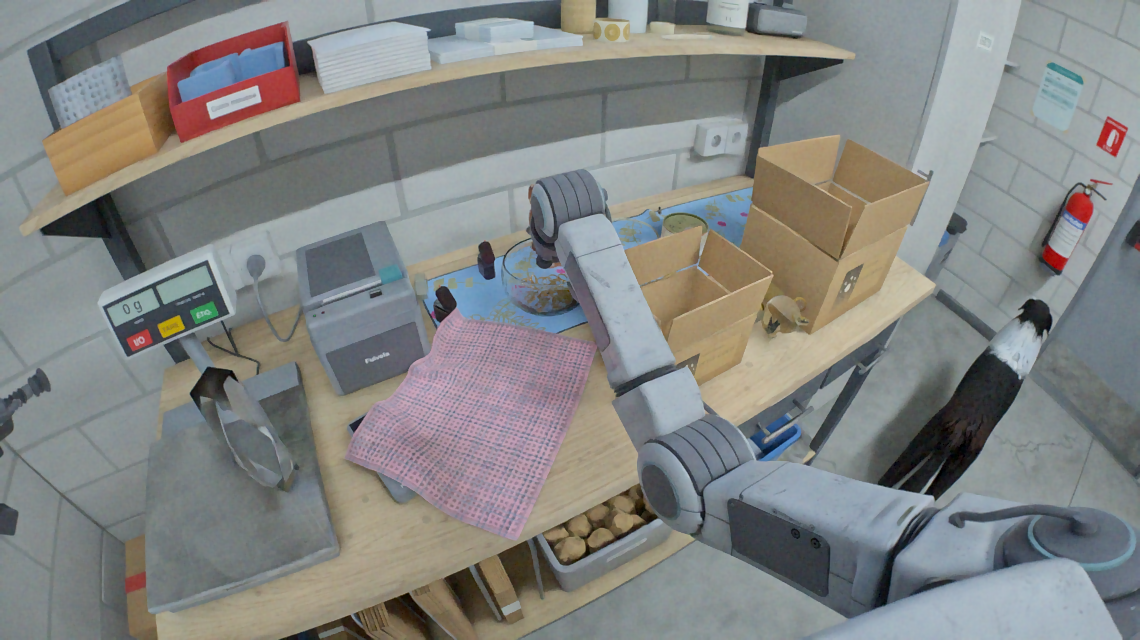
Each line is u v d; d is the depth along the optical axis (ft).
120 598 2.874
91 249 2.050
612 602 4.320
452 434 2.310
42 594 1.899
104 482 2.902
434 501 1.995
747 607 4.204
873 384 6.358
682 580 4.470
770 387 2.541
